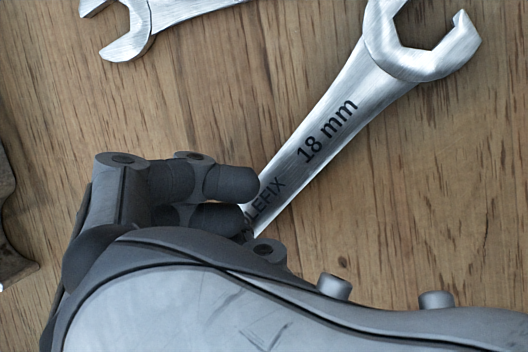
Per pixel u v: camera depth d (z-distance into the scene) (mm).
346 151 194
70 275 90
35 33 224
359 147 192
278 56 192
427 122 182
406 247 196
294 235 210
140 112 218
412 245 195
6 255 255
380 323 70
